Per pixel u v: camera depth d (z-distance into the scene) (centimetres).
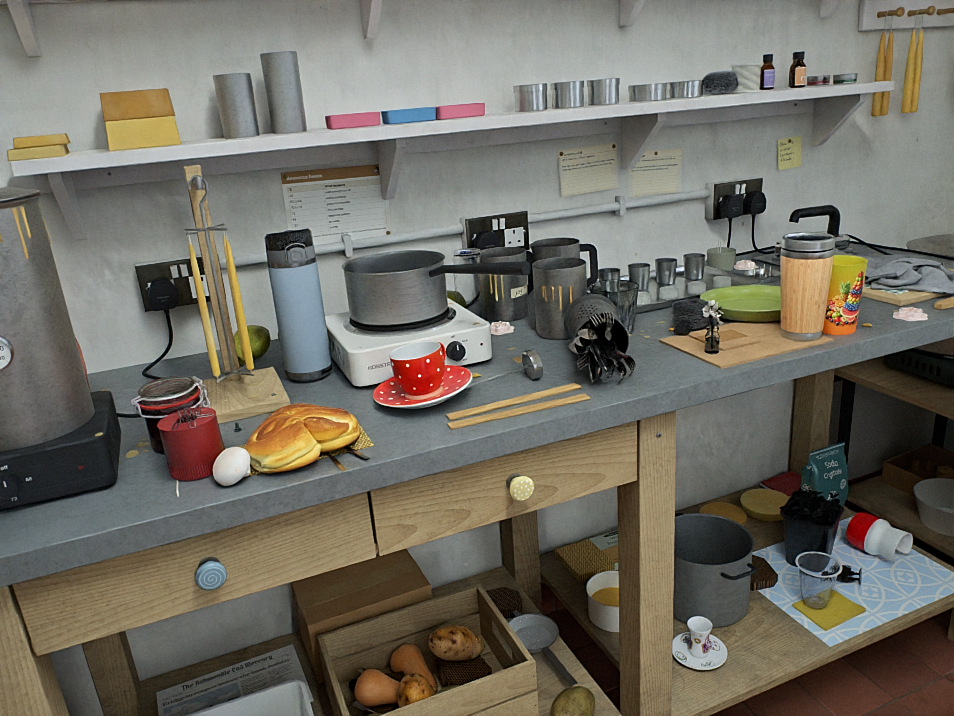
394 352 115.9
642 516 122.7
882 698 167.7
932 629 186.7
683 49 171.4
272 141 123.9
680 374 118.8
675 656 155.5
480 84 155.2
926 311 139.1
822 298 124.8
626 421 111.8
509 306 151.3
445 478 106.0
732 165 185.8
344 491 97.0
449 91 153.1
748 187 184.4
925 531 205.8
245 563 97.8
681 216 184.2
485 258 148.4
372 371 121.4
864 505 221.1
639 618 129.6
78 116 129.3
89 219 134.5
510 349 136.1
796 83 171.3
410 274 124.2
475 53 153.0
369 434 106.2
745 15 175.1
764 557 186.7
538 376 120.0
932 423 246.3
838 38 187.5
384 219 155.2
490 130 156.6
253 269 148.2
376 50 145.3
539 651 160.3
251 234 146.1
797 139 191.0
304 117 135.0
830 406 212.4
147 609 94.4
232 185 142.2
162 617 95.5
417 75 149.7
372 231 154.9
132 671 155.7
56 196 119.6
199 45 133.4
